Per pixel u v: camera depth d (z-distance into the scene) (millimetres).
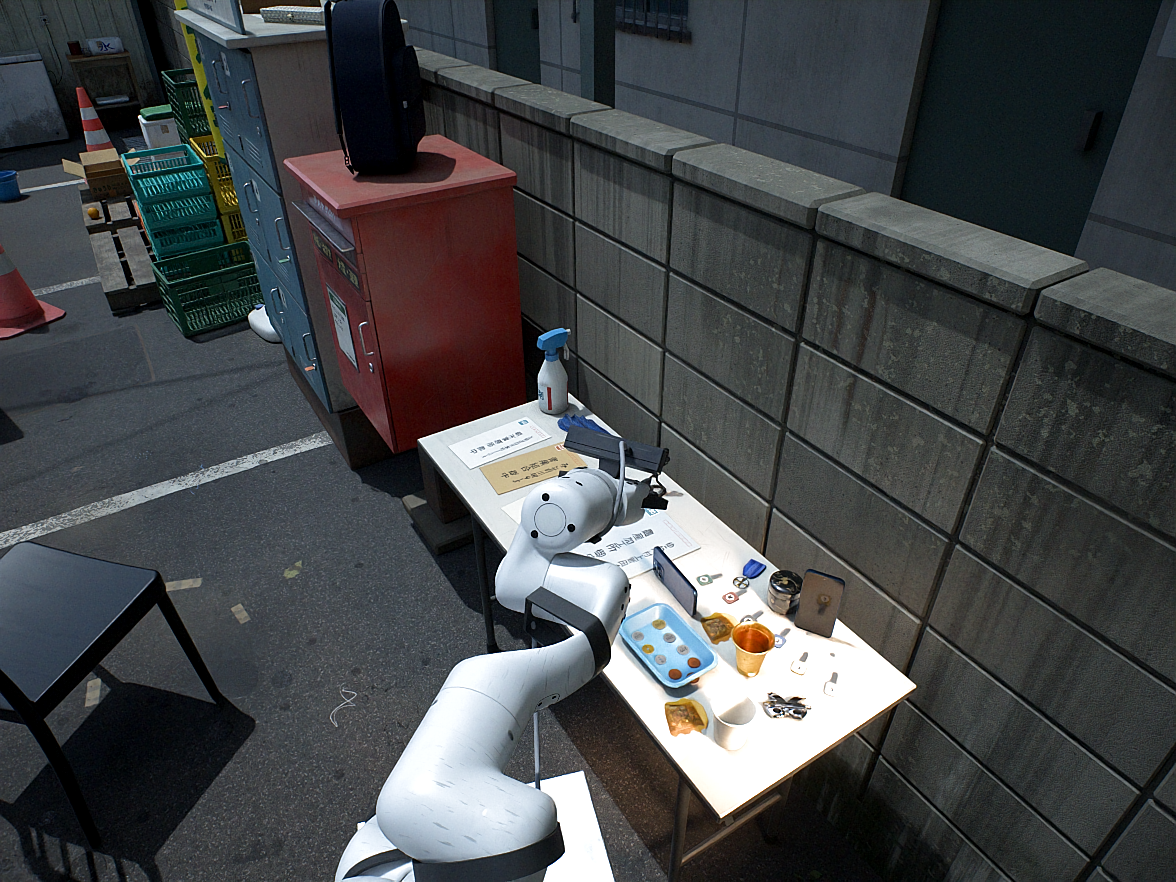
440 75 2385
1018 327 1063
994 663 1285
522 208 2224
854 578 1517
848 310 1315
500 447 1957
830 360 1389
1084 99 2685
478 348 2227
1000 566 1214
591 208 1911
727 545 1653
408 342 2097
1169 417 931
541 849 589
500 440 1983
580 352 2203
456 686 680
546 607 760
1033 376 1067
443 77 2371
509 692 681
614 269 1909
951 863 1532
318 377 2847
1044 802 1283
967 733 1386
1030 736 1266
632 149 1669
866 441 1375
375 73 1840
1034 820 1314
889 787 1627
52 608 1865
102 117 8076
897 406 1290
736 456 1725
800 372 1464
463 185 1944
